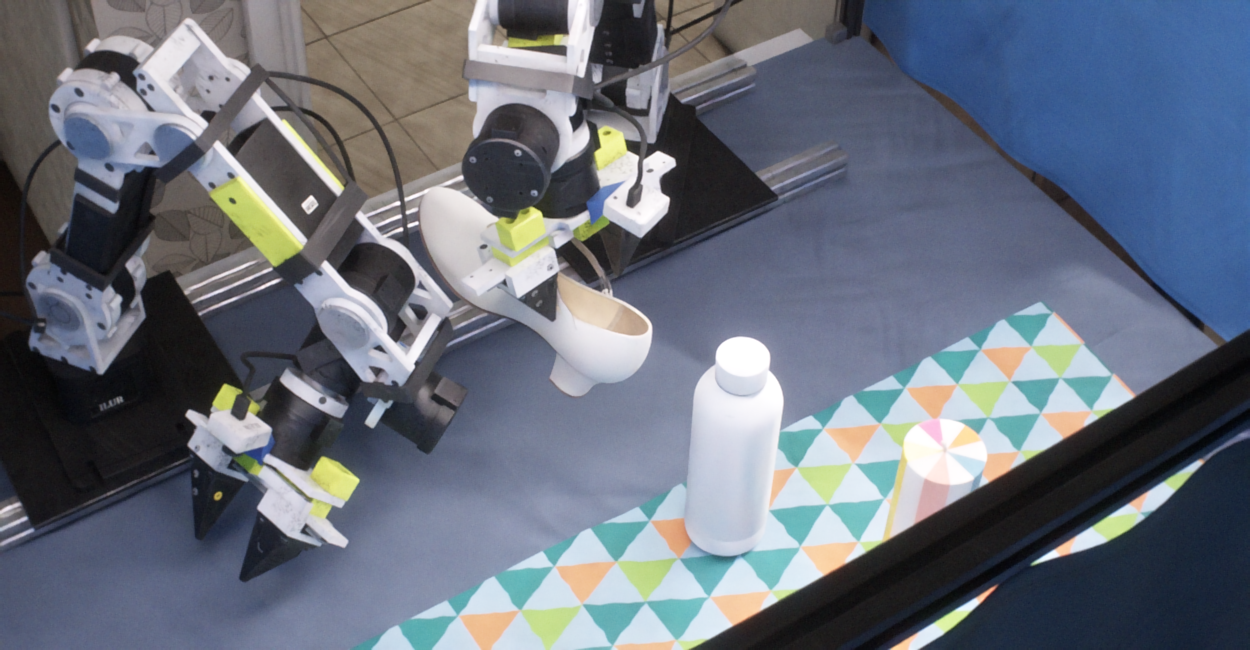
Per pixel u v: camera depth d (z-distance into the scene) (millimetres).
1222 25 1542
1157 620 550
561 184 1325
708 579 1495
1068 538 485
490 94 1250
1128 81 1692
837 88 1959
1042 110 1816
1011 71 1831
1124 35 1673
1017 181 1858
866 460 1588
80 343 1467
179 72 2047
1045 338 1699
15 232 3061
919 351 1684
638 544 1519
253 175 1262
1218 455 485
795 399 1639
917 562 463
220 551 1502
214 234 2241
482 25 1232
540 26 1245
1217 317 1701
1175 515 488
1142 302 1737
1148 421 498
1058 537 480
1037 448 1602
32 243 3042
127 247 1429
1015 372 1667
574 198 1335
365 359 1332
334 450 1584
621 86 1650
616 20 1546
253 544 1378
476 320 1661
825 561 1510
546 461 1581
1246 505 516
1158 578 520
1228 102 1570
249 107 1285
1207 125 1606
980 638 466
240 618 1455
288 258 1287
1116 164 1756
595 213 1335
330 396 1396
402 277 1332
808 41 2022
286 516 1354
